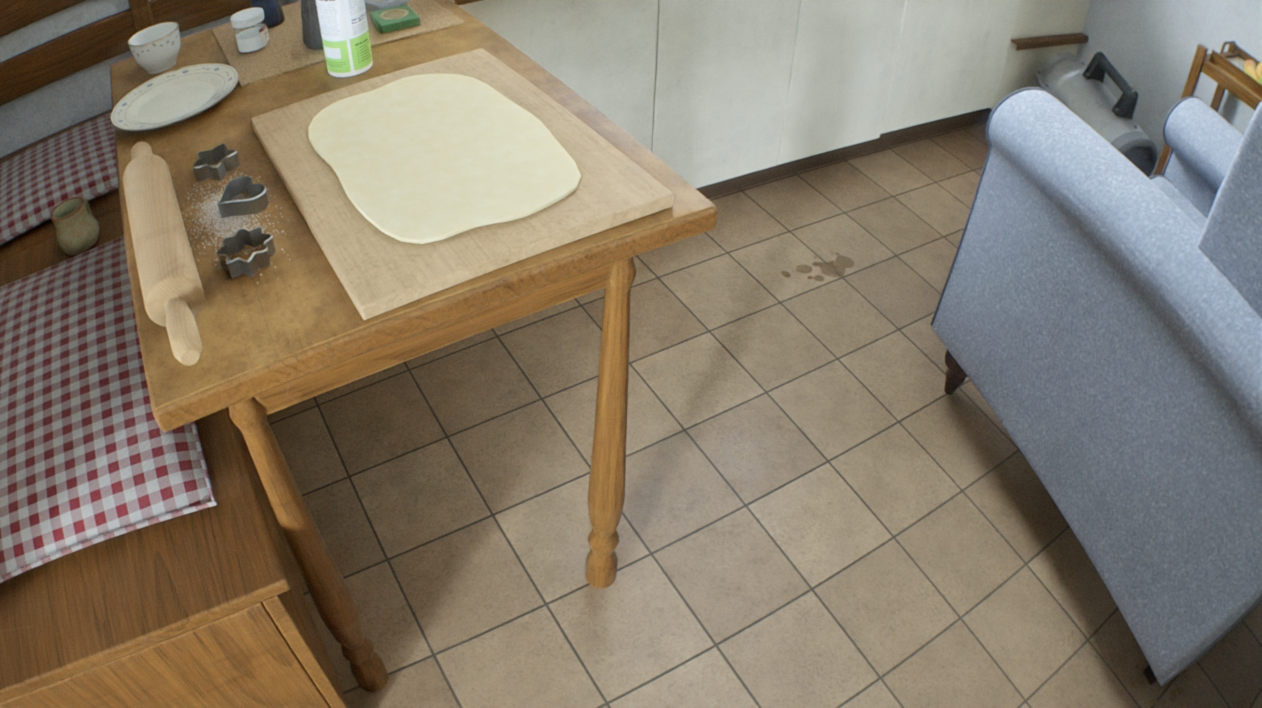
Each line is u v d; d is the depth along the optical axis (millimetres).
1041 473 1259
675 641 1270
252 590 820
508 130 856
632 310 1786
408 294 695
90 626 784
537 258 738
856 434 1538
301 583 1355
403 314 698
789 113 1891
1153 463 974
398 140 851
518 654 1265
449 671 1246
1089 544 1147
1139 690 1109
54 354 1010
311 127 885
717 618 1294
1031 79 2282
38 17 1365
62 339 1030
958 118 2342
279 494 839
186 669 851
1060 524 1366
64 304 1084
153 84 1033
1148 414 973
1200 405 860
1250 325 756
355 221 761
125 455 893
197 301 686
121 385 967
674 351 1700
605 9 1467
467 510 1452
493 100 905
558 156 817
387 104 911
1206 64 1521
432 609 1322
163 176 791
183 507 863
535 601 1328
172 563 841
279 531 1346
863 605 1291
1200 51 1517
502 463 1520
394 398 1634
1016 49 2086
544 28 1440
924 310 1776
